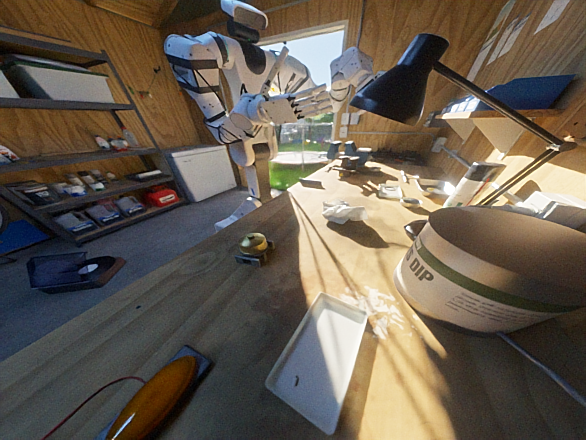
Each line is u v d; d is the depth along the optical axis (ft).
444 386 0.651
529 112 1.302
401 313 0.897
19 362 0.732
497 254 0.591
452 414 0.589
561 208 0.889
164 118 7.409
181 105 7.809
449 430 0.559
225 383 0.666
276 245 1.397
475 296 0.650
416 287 0.861
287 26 4.914
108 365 0.719
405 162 4.242
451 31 3.878
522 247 0.621
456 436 0.549
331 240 1.447
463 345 0.768
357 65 1.941
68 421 0.585
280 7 4.682
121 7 5.638
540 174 1.247
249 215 1.846
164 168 7.210
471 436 0.548
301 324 0.833
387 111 0.925
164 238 5.695
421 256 0.811
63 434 0.561
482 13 3.590
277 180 10.881
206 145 8.387
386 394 0.634
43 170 5.196
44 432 0.565
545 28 1.793
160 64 6.750
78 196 5.127
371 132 5.680
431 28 3.960
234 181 9.570
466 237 0.677
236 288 1.043
